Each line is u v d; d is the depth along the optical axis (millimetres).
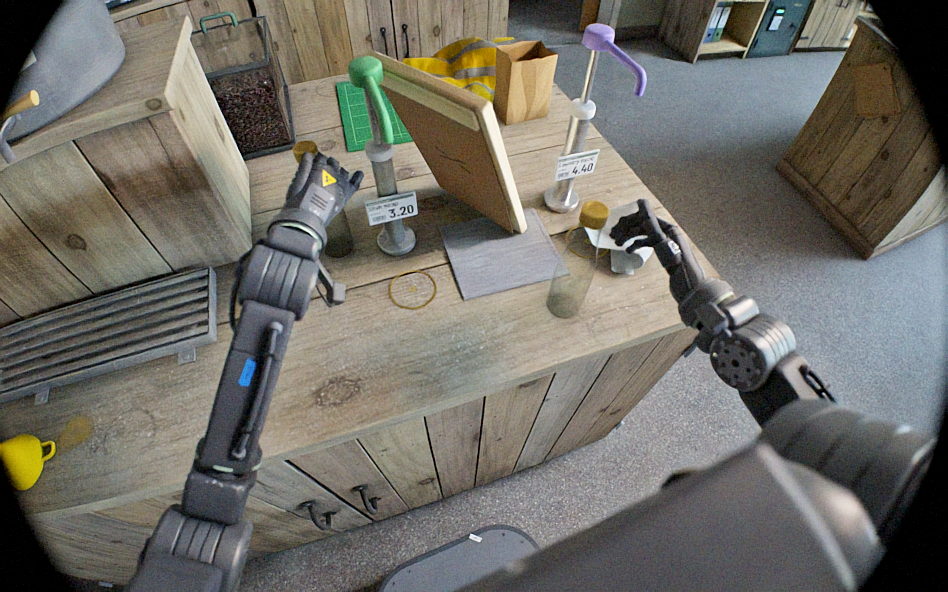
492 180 614
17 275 580
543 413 854
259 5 1731
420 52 2167
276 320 417
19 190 486
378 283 711
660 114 2570
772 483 136
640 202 503
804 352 1628
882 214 1777
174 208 609
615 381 844
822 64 3147
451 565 1021
